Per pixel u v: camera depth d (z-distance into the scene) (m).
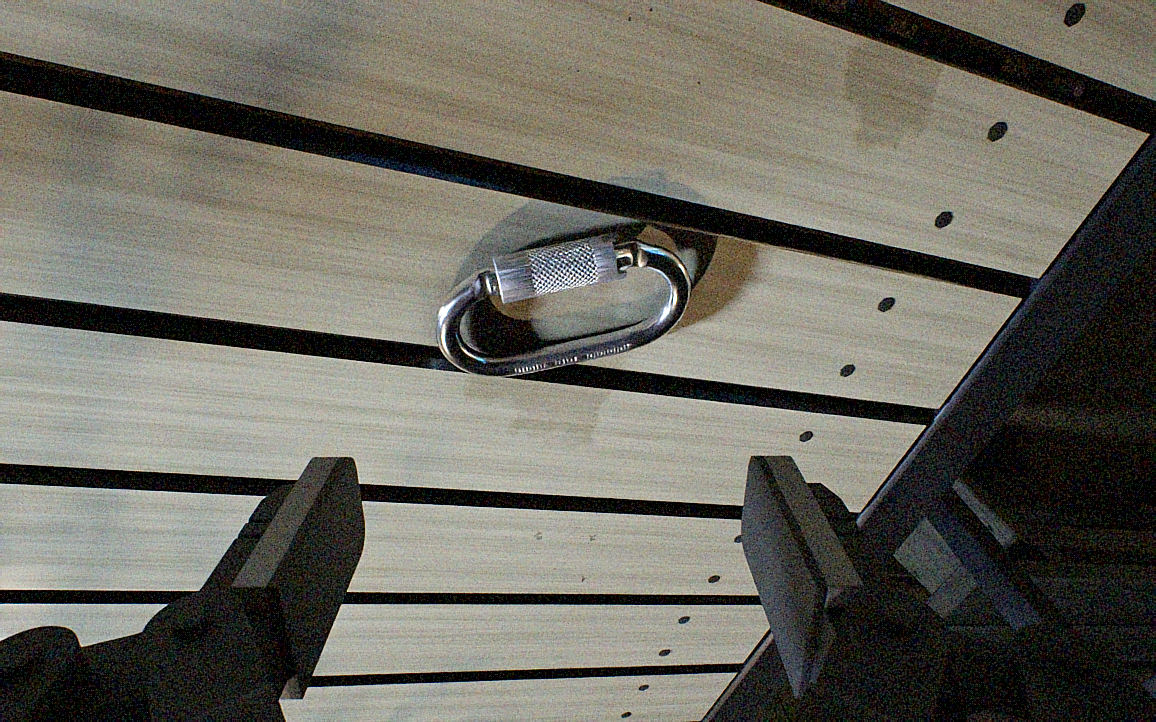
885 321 0.332
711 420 0.350
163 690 0.079
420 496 0.345
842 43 0.245
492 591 0.401
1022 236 0.316
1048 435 1.715
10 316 0.247
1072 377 1.594
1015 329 0.353
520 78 0.231
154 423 0.285
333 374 0.288
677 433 0.351
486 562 0.383
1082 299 0.349
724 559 0.428
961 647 0.090
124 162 0.223
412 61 0.221
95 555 0.323
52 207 0.227
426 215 0.254
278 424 0.298
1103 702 0.077
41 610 0.338
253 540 0.111
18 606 0.334
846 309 0.323
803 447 0.377
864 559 0.106
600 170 0.256
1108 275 0.342
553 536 0.381
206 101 0.219
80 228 0.233
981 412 0.389
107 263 0.242
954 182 0.291
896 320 0.333
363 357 0.287
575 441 0.339
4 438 0.275
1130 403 1.701
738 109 0.253
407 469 0.329
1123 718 0.075
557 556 0.393
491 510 0.358
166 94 0.229
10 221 0.227
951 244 0.311
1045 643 0.084
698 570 0.429
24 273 0.238
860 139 0.269
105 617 0.350
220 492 0.315
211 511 0.320
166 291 0.252
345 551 0.125
